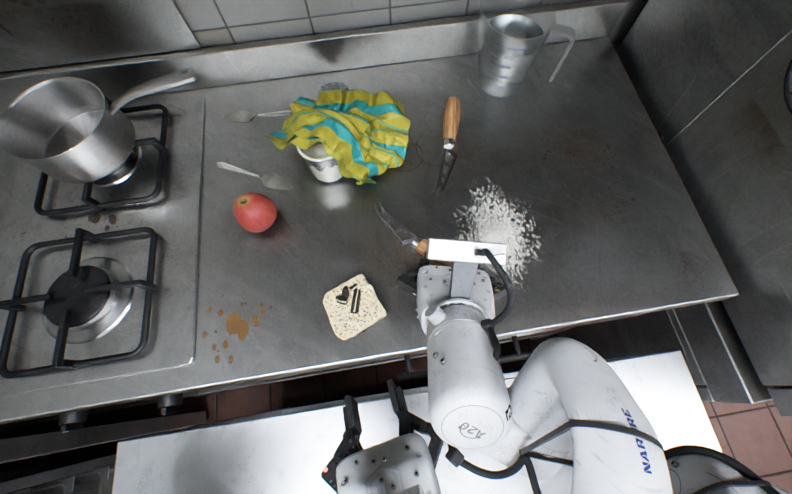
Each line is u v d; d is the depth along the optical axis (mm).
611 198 662
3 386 546
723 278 607
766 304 578
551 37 785
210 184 677
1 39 619
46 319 578
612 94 750
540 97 748
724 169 613
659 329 821
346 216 652
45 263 616
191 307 588
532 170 685
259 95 753
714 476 306
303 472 567
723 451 1299
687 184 690
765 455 1294
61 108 646
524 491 557
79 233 591
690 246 628
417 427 418
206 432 588
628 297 596
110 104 607
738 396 652
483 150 702
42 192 651
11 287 601
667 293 598
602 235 636
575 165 688
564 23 758
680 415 594
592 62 782
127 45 664
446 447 579
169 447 581
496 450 334
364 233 640
